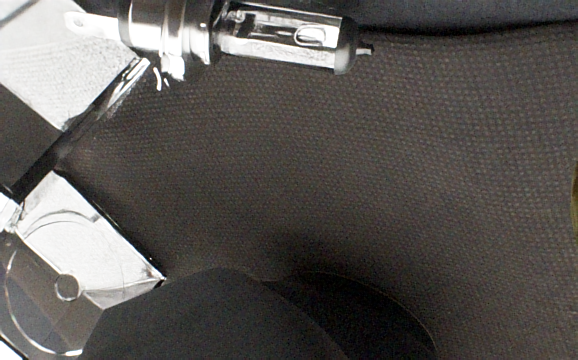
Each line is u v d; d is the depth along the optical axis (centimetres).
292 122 33.1
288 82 31.6
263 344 6.7
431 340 38.9
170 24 26.5
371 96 30.4
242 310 7.6
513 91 27.4
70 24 28.5
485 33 26.3
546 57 26.1
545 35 25.6
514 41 26.1
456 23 27.0
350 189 34.5
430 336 39.0
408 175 32.5
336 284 38.1
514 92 27.4
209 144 36.2
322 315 34.2
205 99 34.2
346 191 34.7
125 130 37.8
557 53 25.9
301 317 7.3
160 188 39.9
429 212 33.5
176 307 8.3
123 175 40.3
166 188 39.7
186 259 43.5
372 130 31.6
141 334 8.0
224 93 33.5
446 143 30.2
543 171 29.3
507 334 36.9
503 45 26.3
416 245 35.3
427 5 26.9
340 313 34.5
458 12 26.6
